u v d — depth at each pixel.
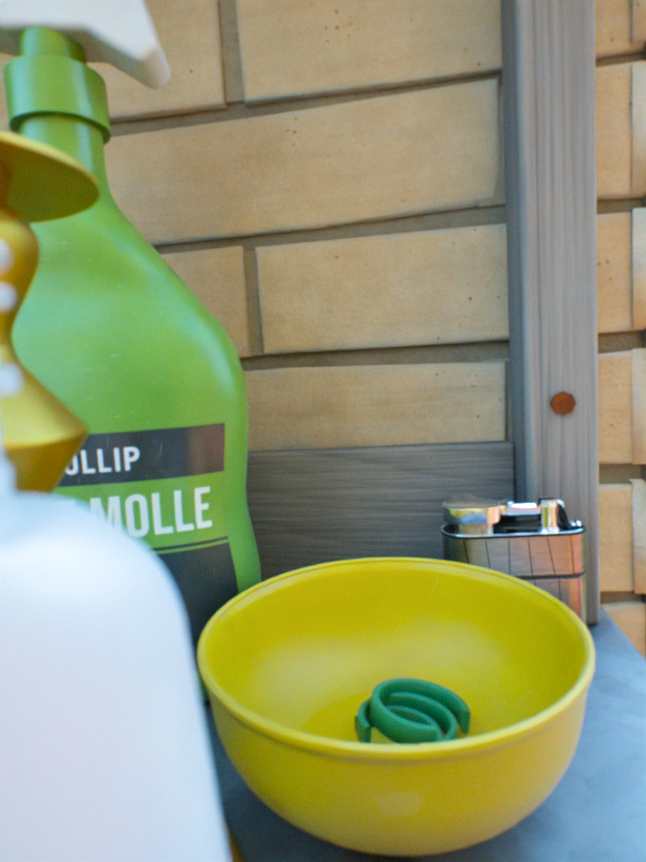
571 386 0.232
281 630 0.200
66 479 0.186
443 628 0.205
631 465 0.275
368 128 0.271
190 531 0.194
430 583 0.209
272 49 0.273
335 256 0.280
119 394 0.184
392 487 0.272
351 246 0.279
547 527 0.218
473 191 0.268
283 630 0.200
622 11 0.250
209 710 0.199
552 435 0.235
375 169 0.273
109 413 0.184
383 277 0.278
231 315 0.292
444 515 0.221
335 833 0.119
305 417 0.292
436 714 0.175
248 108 0.283
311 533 0.281
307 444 0.293
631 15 0.249
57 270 0.187
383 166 0.272
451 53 0.262
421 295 0.276
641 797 0.149
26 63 0.183
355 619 0.212
